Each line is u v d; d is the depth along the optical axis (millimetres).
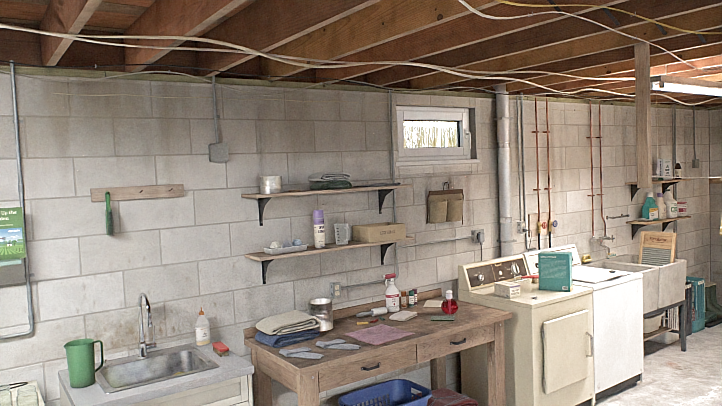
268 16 2561
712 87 3929
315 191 3445
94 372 2655
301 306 3658
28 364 2786
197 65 3354
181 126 3193
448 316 3701
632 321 4493
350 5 2031
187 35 2307
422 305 4065
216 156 3272
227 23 2948
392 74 3803
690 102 6138
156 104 3112
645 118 2868
